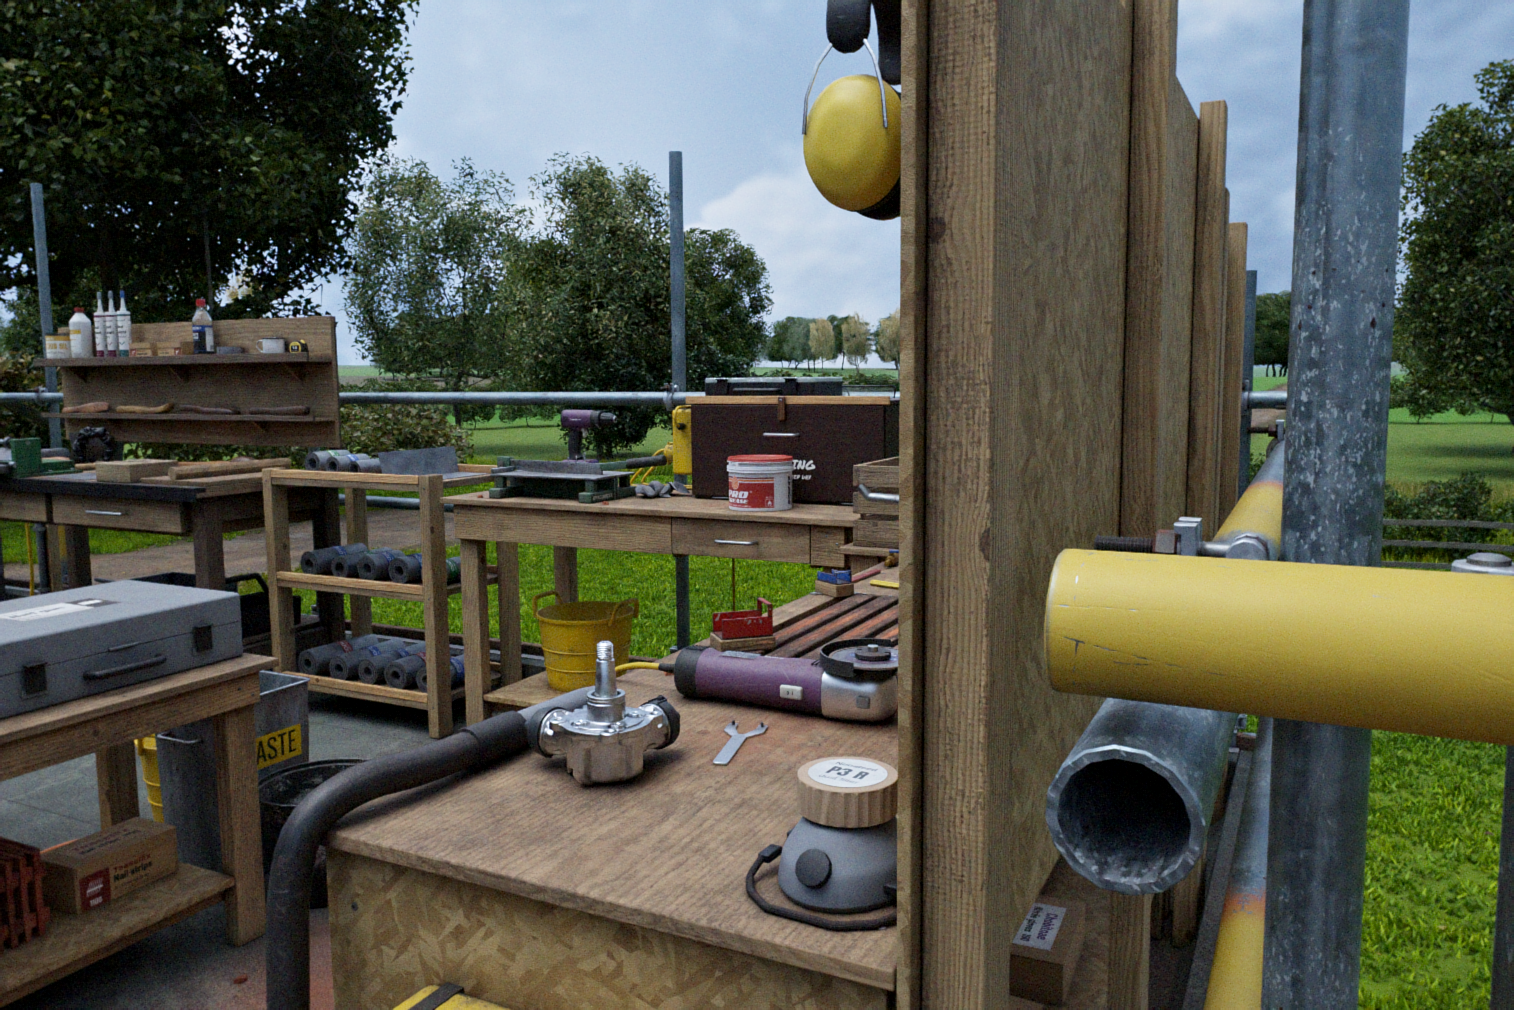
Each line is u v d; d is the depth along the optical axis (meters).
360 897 1.069
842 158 0.815
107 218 34.356
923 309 0.759
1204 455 2.260
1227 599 0.334
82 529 5.242
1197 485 2.271
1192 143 2.129
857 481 2.744
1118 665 0.347
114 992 2.251
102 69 25.221
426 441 42.055
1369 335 0.564
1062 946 1.778
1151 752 0.344
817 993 0.850
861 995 0.833
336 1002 1.100
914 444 0.754
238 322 4.633
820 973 0.847
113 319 4.897
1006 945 0.844
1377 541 0.580
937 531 0.772
